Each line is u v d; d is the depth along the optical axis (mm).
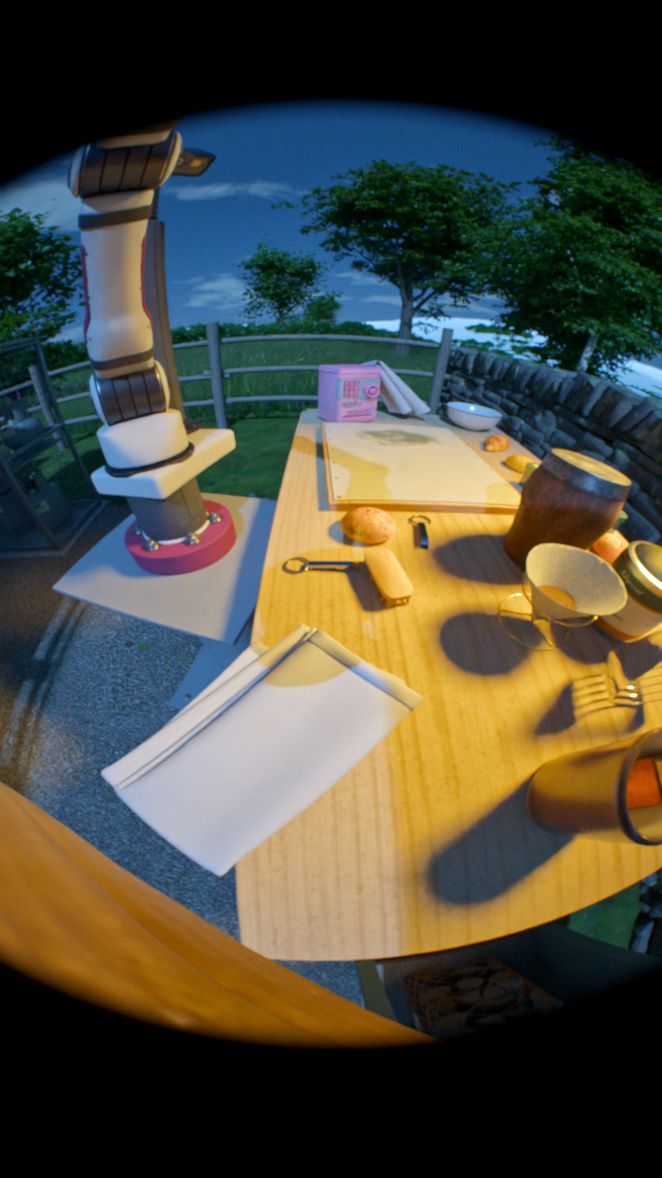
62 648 1027
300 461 614
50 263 4715
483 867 146
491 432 864
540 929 239
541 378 1316
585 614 242
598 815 111
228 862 136
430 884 139
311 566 383
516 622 339
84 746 757
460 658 304
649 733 130
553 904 99
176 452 336
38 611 1146
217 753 185
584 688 272
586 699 262
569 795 146
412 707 206
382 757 230
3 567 1338
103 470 329
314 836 176
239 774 181
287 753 190
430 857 159
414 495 493
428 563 405
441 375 2371
